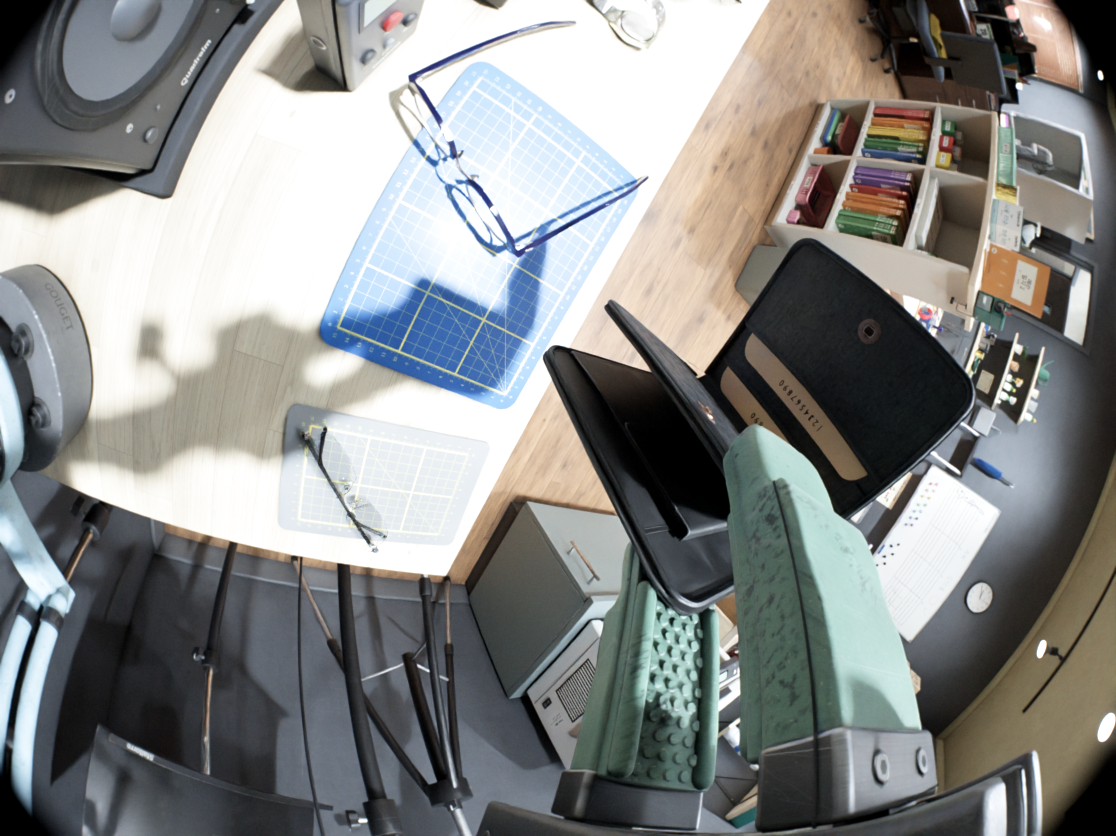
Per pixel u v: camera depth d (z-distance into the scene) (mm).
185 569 794
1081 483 1009
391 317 256
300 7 77
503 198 248
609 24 201
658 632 79
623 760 51
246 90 133
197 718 469
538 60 203
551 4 179
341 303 235
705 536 110
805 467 77
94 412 161
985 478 1957
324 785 534
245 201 173
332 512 304
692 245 1216
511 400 333
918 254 763
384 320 254
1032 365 1628
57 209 82
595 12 192
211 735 459
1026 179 1102
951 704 1463
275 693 684
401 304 255
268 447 255
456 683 1057
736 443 80
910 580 2320
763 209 1273
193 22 56
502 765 833
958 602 1852
